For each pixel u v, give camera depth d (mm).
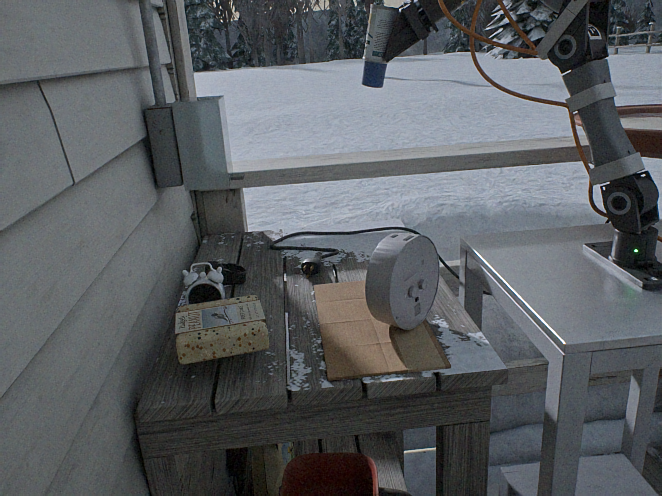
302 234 1230
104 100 702
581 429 765
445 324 803
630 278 879
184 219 1128
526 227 1796
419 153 1300
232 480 1464
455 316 826
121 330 678
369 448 1388
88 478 544
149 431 691
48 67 526
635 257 900
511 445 1623
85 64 628
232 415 695
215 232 1291
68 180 553
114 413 634
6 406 421
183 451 706
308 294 930
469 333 775
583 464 1246
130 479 672
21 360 427
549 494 803
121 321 683
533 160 1276
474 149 1307
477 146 1340
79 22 633
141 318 789
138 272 781
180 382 702
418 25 1025
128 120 791
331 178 1246
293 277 1003
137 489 688
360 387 675
